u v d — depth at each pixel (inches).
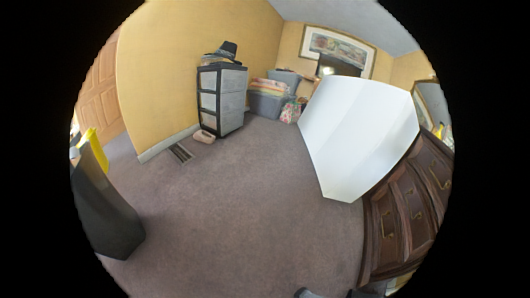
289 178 30.33
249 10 21.62
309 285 9.62
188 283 7.30
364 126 16.74
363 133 16.81
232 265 12.48
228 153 34.38
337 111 27.09
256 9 22.90
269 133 48.66
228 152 34.75
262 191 25.89
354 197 23.19
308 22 36.19
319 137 33.39
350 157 19.15
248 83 56.78
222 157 32.57
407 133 9.16
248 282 10.34
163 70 17.79
